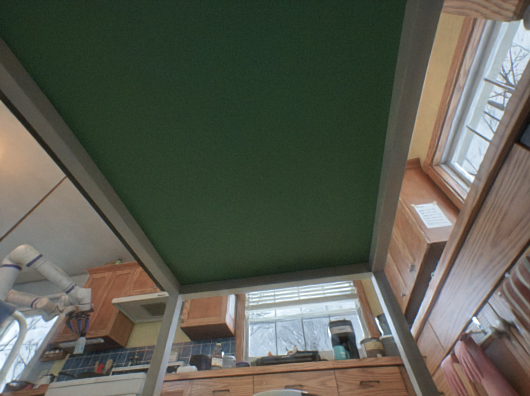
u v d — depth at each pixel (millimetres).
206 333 2478
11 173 2560
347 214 746
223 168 645
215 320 2359
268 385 1652
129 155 621
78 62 492
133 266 3101
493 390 760
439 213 1762
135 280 2935
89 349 2718
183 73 503
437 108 1820
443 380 1143
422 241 1681
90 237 3168
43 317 2500
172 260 889
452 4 1126
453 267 920
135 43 471
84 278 3597
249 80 511
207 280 967
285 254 866
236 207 729
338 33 460
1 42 468
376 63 491
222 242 827
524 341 683
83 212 2896
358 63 491
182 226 779
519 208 626
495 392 754
